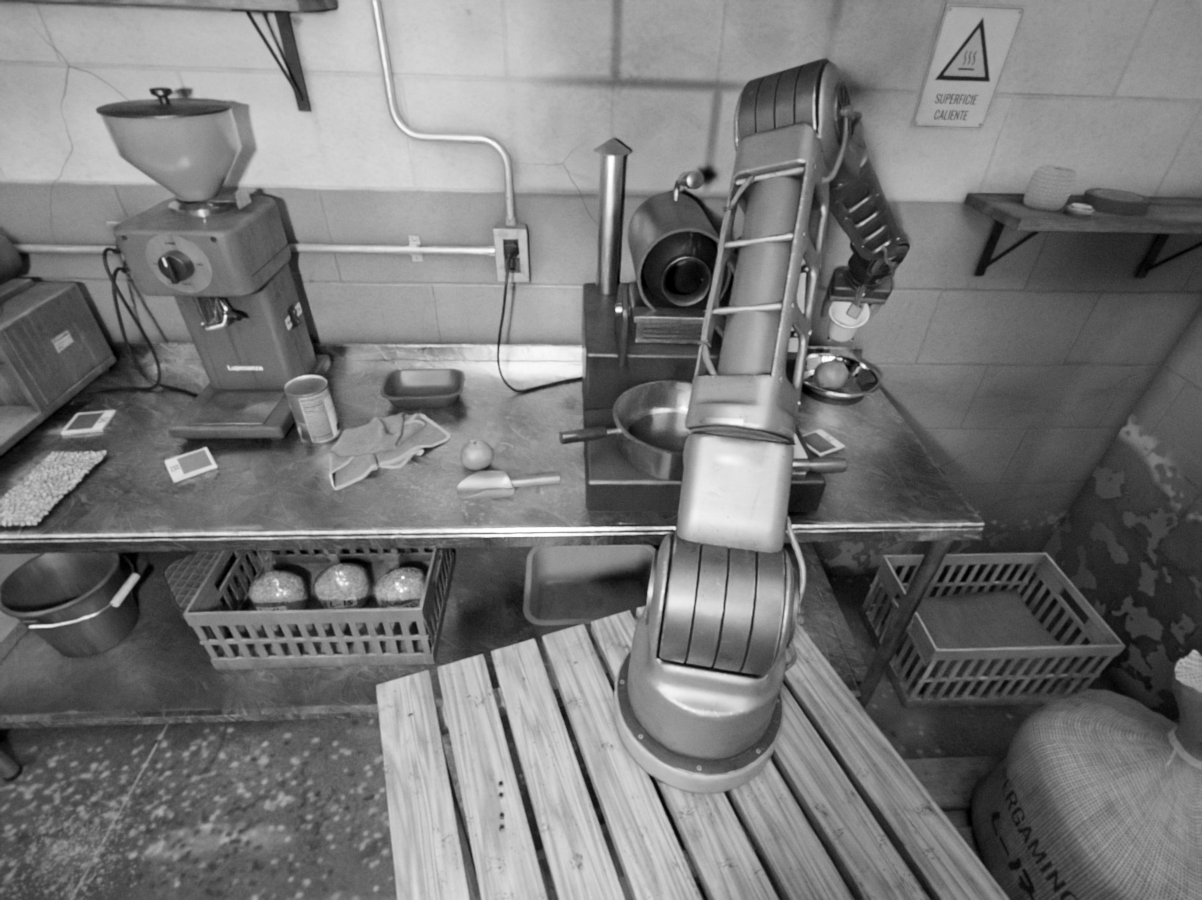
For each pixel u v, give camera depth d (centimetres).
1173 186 133.7
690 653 57.6
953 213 134.8
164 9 106.3
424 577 164.6
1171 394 159.7
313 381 116.2
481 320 144.2
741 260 66.2
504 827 63.6
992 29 114.2
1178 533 158.0
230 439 119.2
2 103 113.3
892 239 104.0
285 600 147.4
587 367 110.6
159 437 119.0
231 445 117.7
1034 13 113.2
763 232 64.9
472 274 137.4
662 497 101.2
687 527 58.8
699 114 120.4
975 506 190.1
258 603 146.9
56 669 140.4
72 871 131.3
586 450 105.7
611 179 116.4
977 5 111.8
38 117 115.0
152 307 138.2
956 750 159.1
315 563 167.3
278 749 153.5
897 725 164.1
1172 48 117.8
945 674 164.0
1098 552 182.1
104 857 133.6
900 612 125.9
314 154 121.2
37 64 110.0
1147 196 134.8
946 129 124.4
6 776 144.4
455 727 72.3
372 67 112.9
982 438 173.8
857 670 147.2
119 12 106.2
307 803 143.7
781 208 65.1
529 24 110.3
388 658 142.4
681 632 56.4
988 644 172.2
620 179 117.4
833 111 65.2
